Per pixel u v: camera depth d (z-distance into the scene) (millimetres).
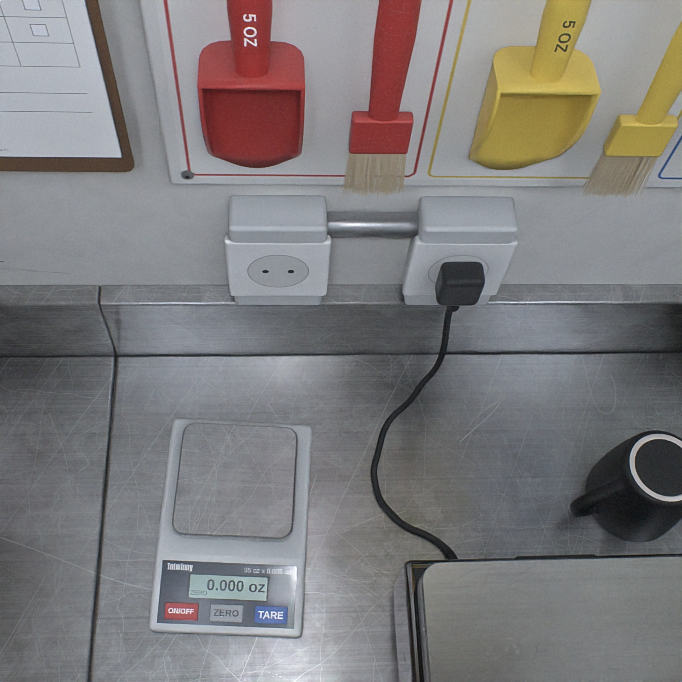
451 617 651
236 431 813
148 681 749
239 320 833
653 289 842
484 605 657
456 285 722
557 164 661
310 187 693
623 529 812
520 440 871
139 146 642
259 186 689
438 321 851
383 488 839
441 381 895
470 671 635
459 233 699
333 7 523
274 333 859
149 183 681
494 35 547
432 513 831
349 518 824
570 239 772
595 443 874
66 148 604
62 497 816
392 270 806
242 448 806
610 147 606
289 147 607
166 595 763
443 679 631
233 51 511
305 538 788
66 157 616
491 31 544
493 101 540
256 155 616
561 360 914
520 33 547
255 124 592
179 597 763
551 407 889
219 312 819
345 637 775
